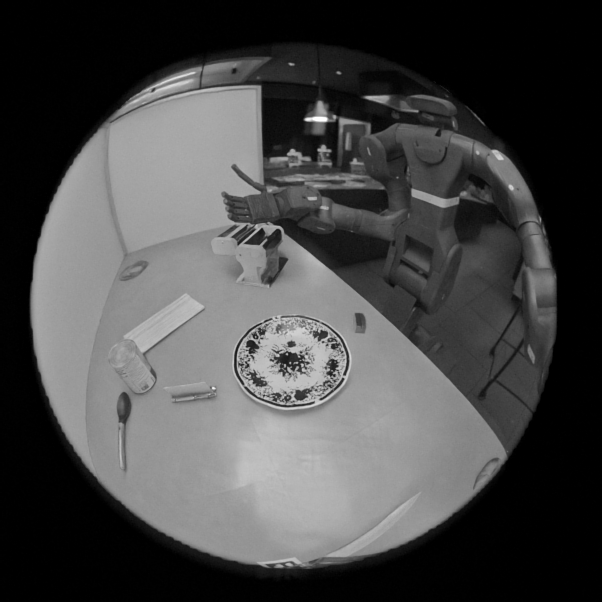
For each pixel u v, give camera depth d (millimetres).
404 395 399
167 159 807
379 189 1827
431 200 466
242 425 361
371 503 241
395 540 157
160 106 591
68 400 256
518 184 183
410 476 267
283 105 3311
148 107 551
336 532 203
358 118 4006
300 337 520
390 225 638
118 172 703
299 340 513
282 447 331
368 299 1894
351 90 3215
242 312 602
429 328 1599
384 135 482
